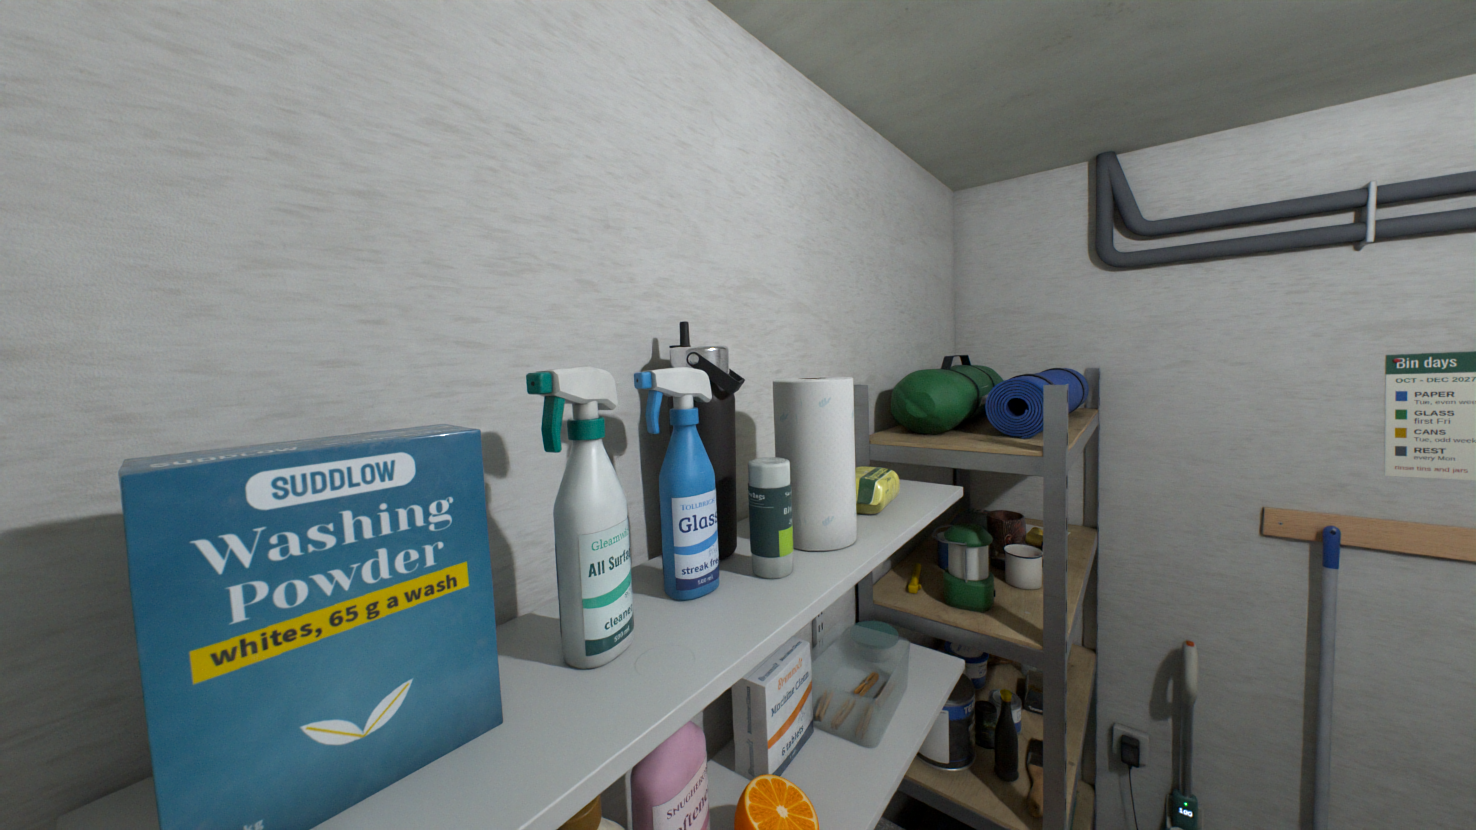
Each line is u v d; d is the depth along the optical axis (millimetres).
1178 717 1470
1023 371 1645
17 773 304
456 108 492
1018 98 1104
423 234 471
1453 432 1130
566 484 433
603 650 435
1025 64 973
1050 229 1568
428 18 472
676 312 724
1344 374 1223
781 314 930
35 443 308
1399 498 1186
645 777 518
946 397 1106
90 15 322
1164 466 1445
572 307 593
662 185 700
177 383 352
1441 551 1143
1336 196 1177
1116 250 1444
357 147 431
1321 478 1260
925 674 955
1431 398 1145
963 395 1113
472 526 354
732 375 702
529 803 303
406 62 458
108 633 330
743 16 804
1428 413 1149
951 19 832
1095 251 1503
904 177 1386
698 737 567
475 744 353
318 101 410
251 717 272
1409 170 1140
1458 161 1099
